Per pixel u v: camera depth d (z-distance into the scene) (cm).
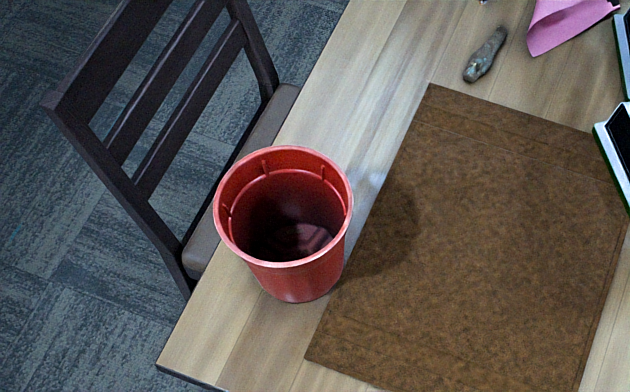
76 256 190.2
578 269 108.1
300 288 100.1
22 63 212.4
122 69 114.8
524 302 106.0
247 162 96.0
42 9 219.8
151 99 122.5
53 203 195.7
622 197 111.8
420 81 120.4
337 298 105.7
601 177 113.9
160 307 185.5
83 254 190.4
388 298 105.8
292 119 117.2
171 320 184.3
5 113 205.9
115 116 206.2
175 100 208.6
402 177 113.2
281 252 107.9
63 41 215.5
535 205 111.9
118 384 178.0
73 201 196.1
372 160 114.7
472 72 119.0
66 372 178.8
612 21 124.8
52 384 177.6
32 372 178.6
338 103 118.5
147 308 185.3
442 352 103.0
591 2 125.1
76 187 197.6
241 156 147.3
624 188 111.5
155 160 127.8
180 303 186.0
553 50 123.3
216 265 107.6
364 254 108.3
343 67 121.1
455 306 105.6
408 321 104.6
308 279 98.0
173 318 184.5
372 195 112.4
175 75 126.3
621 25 123.5
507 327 104.6
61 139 203.1
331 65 121.2
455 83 120.4
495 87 120.3
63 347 181.1
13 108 206.6
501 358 102.9
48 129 204.2
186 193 197.6
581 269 108.1
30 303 185.2
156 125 205.4
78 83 107.5
